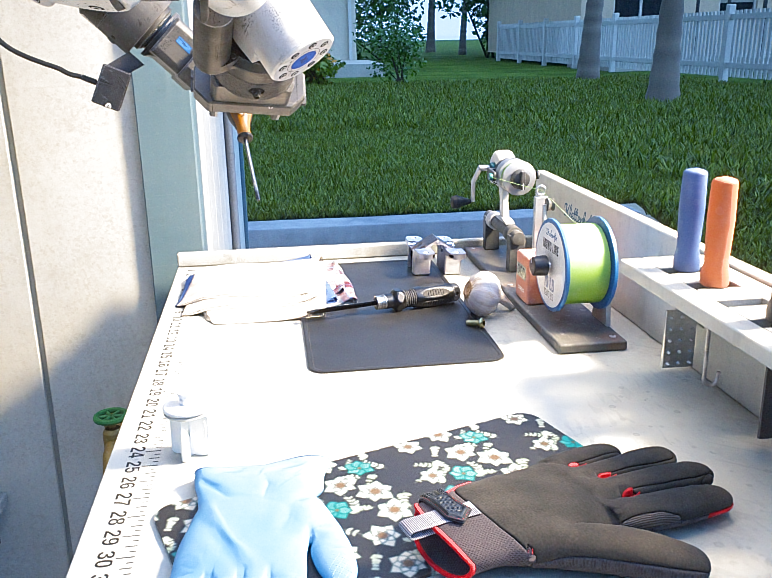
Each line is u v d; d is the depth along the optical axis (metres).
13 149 1.286
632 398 0.802
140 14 0.923
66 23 1.236
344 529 0.590
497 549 0.528
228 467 0.655
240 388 0.837
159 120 1.279
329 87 13.252
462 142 6.861
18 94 1.255
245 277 1.133
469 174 5.278
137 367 1.406
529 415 0.762
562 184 1.219
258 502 0.604
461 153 6.299
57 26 1.236
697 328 0.854
